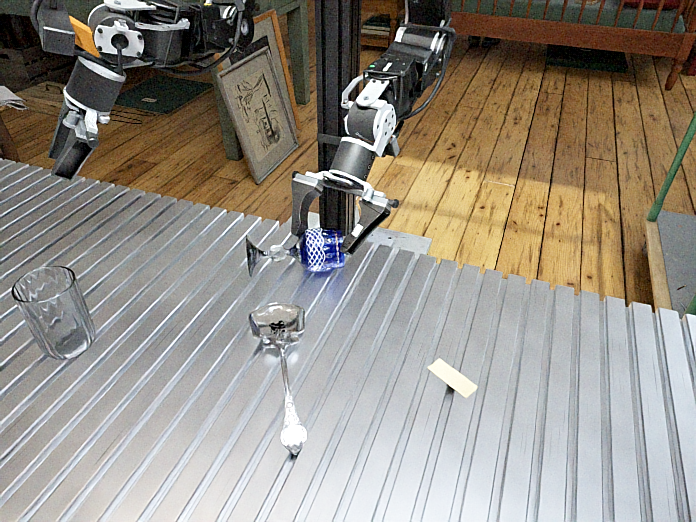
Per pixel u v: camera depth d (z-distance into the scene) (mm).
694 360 654
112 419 580
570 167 2603
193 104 3166
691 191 2431
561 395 606
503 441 571
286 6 2688
